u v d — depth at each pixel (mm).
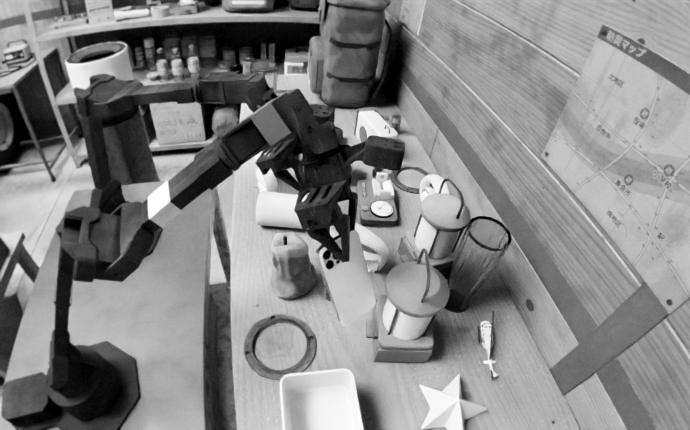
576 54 521
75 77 907
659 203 415
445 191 821
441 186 664
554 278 633
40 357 531
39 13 1392
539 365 651
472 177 886
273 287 646
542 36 587
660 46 378
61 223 710
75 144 1983
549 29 567
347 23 985
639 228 450
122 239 356
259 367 544
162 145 1985
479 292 754
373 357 605
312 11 1855
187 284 750
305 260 618
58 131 1973
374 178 962
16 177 1651
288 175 621
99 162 609
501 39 700
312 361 576
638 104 425
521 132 686
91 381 477
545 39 582
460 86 887
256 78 521
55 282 654
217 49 2069
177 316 690
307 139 391
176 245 818
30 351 530
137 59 1794
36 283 634
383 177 908
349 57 1071
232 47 2015
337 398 537
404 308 495
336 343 609
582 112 525
